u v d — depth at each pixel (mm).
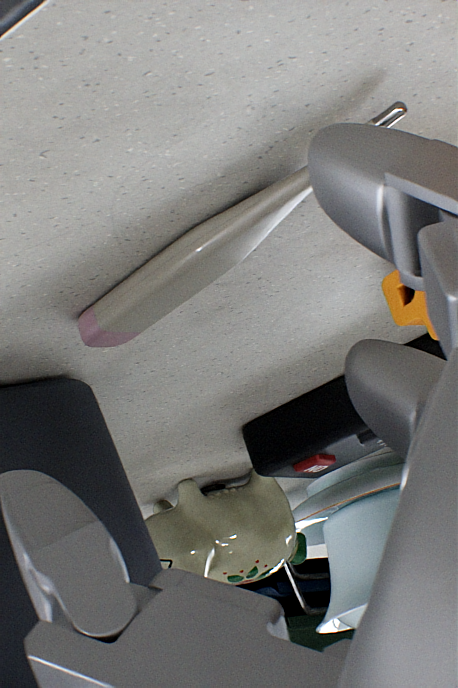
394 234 272
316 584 2829
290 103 328
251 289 436
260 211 362
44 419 441
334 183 279
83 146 317
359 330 509
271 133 339
